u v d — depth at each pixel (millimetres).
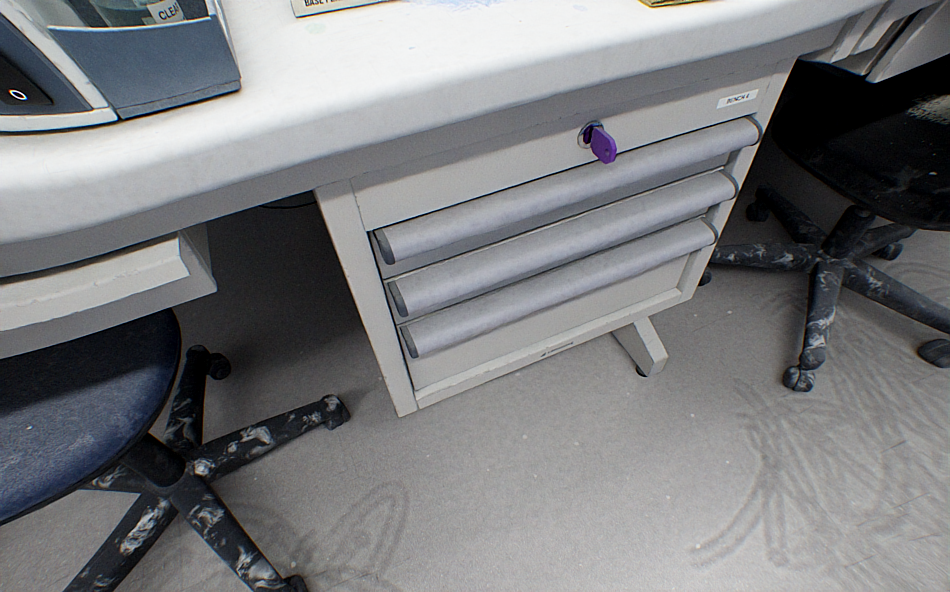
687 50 380
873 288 1109
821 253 1152
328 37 357
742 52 447
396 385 629
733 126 527
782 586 847
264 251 1430
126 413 558
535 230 545
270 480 1002
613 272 613
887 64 578
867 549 883
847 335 1175
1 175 260
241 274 1375
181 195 298
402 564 896
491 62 325
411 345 551
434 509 957
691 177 595
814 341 1039
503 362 710
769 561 872
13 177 261
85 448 532
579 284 602
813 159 891
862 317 1207
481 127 391
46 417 546
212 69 291
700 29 370
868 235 1204
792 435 1022
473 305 583
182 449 900
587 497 961
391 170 399
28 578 914
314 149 314
